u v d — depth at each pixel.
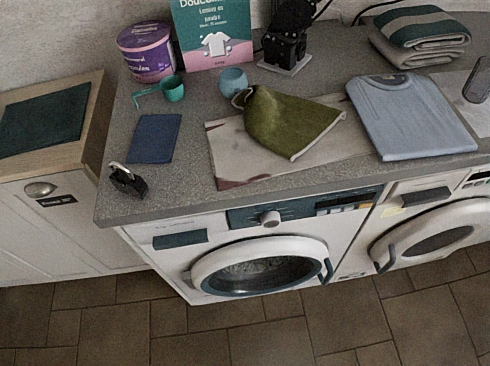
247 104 0.694
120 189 0.582
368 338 1.166
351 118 0.660
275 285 1.057
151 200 0.576
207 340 1.217
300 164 0.595
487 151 0.579
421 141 0.585
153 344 1.220
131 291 1.363
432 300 1.222
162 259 0.804
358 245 0.941
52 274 1.289
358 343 1.159
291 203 0.641
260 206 0.636
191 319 1.272
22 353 1.210
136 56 0.723
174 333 1.242
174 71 0.813
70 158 0.717
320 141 0.627
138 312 1.304
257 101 0.653
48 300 1.357
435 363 1.075
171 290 1.354
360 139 0.622
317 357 1.145
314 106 0.678
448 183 0.677
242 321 1.252
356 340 1.166
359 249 0.976
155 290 1.359
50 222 0.928
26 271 1.212
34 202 0.828
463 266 1.290
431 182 0.659
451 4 0.920
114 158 0.650
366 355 1.129
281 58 0.754
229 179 0.588
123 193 0.592
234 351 1.184
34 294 1.378
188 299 1.211
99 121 0.860
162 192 0.585
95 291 1.373
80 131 0.761
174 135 0.664
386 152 0.574
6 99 0.908
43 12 0.777
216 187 0.582
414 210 0.784
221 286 0.994
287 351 1.168
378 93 0.675
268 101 0.664
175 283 0.990
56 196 0.820
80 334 1.257
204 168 0.612
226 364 1.158
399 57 0.734
